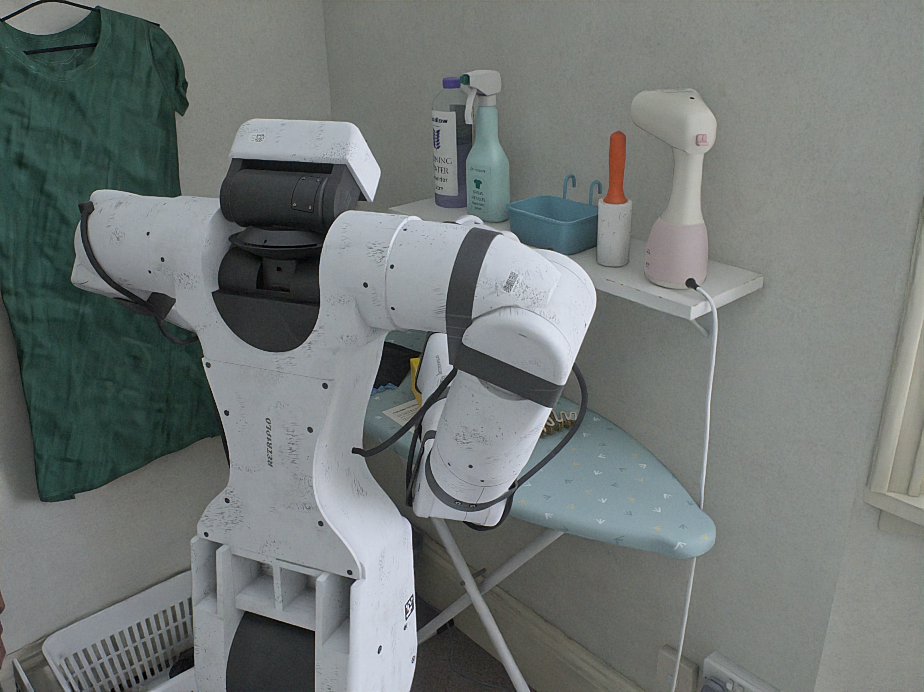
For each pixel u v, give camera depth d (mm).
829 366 1309
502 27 1616
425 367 1165
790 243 1298
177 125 1893
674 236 1269
